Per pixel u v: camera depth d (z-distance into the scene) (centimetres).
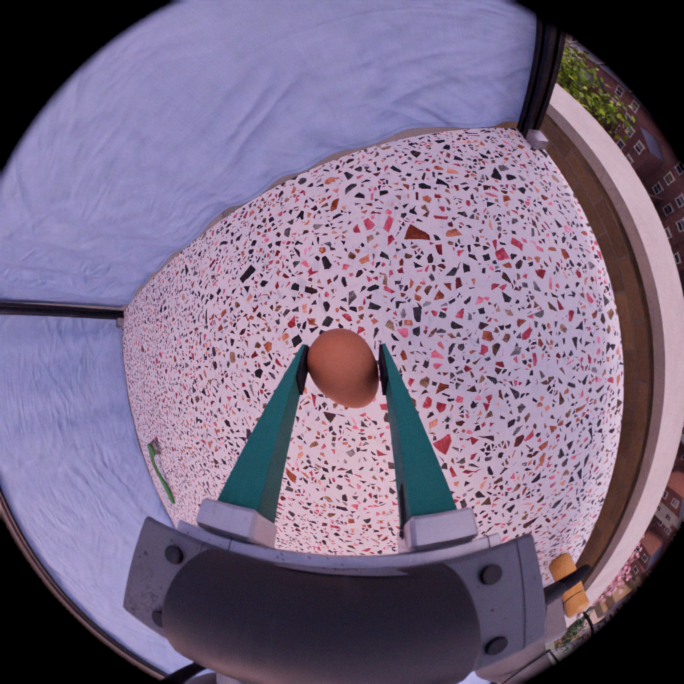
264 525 6.0
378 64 12.8
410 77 14.9
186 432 42.7
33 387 19.4
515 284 22.6
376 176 28.1
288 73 13.1
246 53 8.0
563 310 20.2
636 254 22.7
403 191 26.9
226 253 37.4
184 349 41.7
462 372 25.1
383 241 28.1
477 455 24.1
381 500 28.2
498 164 21.8
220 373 37.6
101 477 35.9
